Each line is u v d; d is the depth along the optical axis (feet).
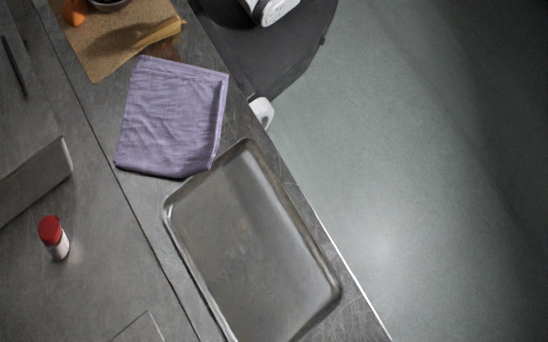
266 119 6.697
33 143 3.082
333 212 6.749
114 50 3.871
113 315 3.278
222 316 3.358
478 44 7.962
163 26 3.886
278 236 3.584
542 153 7.485
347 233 6.683
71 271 3.327
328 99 7.268
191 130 3.738
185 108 3.786
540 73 7.974
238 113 3.844
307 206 3.685
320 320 3.375
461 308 6.552
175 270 3.424
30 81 3.209
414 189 7.003
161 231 3.495
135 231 3.471
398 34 7.793
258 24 6.835
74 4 3.766
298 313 3.433
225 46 6.579
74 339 3.194
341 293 3.454
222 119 3.806
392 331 6.350
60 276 3.307
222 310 3.377
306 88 7.278
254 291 3.443
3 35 3.163
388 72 7.546
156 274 3.399
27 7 3.857
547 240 7.029
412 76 7.583
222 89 3.864
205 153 3.677
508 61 7.946
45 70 3.758
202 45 3.989
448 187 7.082
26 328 3.169
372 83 7.448
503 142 7.443
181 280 3.409
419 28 7.889
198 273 3.423
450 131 7.372
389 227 6.782
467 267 6.743
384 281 6.542
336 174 6.924
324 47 7.535
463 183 7.133
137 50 3.895
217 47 6.559
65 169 3.409
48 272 3.303
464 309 6.552
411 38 7.804
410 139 7.240
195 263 3.450
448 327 6.450
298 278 3.508
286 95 7.202
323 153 6.996
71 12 3.764
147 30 3.961
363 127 7.201
